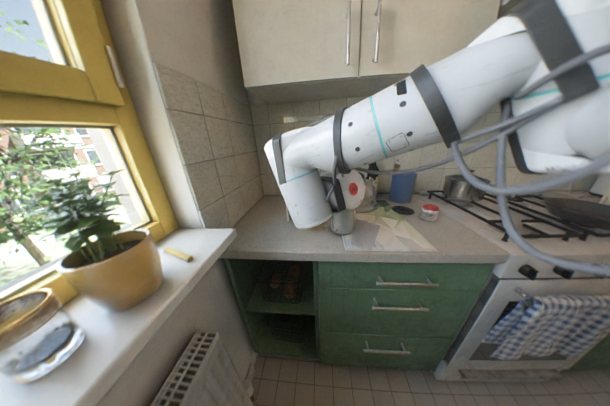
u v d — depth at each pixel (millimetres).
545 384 737
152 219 477
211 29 576
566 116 136
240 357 763
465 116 179
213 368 426
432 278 545
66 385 173
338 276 582
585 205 586
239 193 779
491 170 907
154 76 376
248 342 853
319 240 586
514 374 668
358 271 564
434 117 187
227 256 569
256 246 572
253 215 819
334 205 386
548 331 474
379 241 558
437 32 487
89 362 196
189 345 423
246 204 851
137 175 423
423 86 182
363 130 229
